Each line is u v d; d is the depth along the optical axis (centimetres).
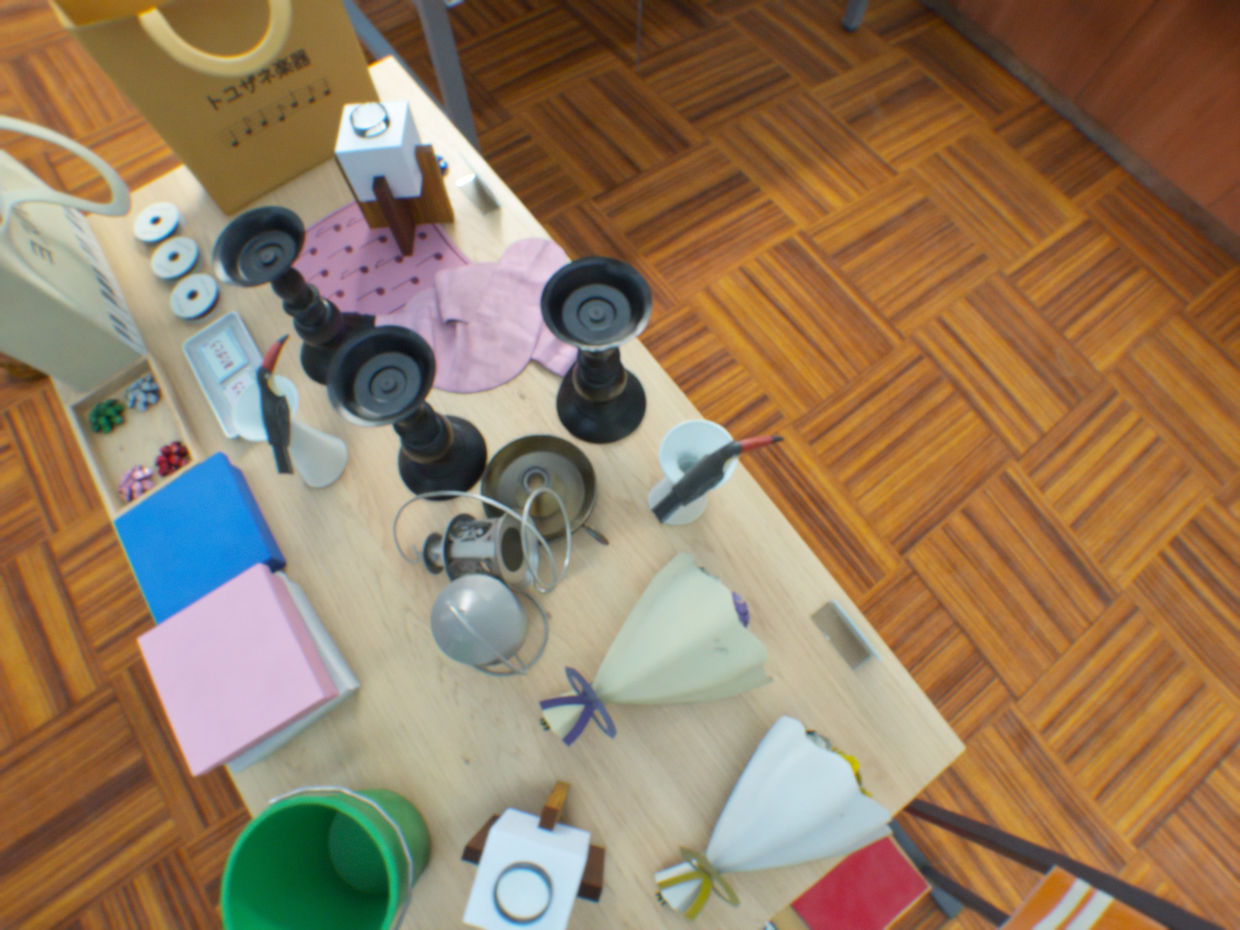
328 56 88.7
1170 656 149.7
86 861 131.3
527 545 79.9
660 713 77.7
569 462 87.2
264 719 65.0
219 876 131.0
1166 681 147.7
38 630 146.7
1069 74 195.2
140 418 88.0
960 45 217.0
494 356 91.7
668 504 68.9
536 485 82.5
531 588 82.2
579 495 85.8
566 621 81.0
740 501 86.1
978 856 135.2
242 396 70.5
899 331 177.0
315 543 83.3
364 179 83.5
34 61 207.0
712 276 181.0
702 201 189.4
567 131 197.7
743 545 84.3
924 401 170.4
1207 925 52.1
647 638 70.1
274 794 73.3
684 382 170.6
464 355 90.4
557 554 83.6
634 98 202.9
